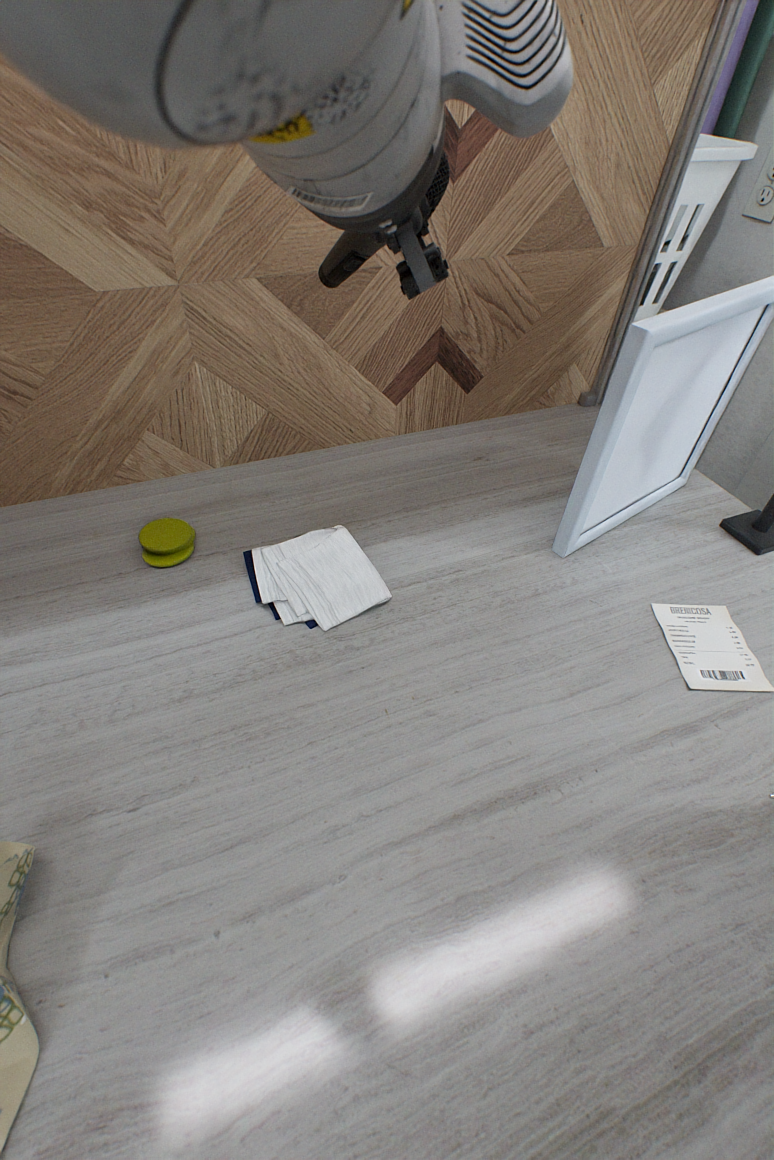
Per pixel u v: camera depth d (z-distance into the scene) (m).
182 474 0.718
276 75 0.071
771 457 1.014
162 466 0.700
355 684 0.493
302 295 0.622
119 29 0.059
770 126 1.004
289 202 0.556
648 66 0.593
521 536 0.647
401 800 0.420
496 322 0.737
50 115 0.452
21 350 0.557
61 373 0.585
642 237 0.729
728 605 0.577
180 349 0.613
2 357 0.555
